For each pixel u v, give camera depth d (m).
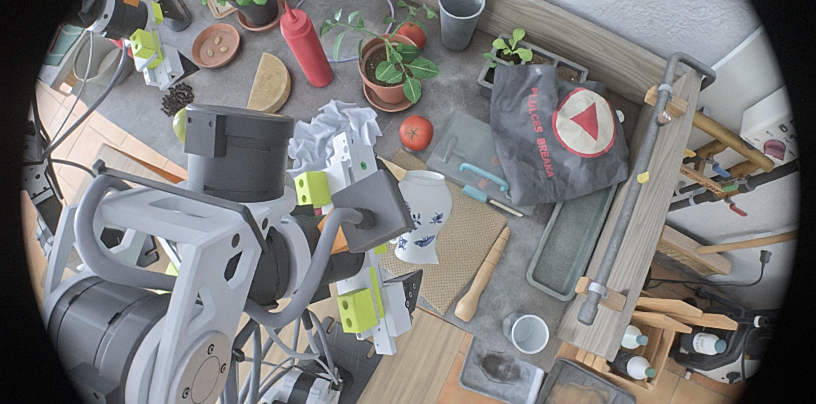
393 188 0.218
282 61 0.707
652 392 1.105
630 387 1.306
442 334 0.609
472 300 0.561
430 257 0.349
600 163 0.581
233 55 0.698
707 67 0.487
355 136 0.657
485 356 1.350
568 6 0.594
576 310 0.542
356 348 0.596
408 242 0.344
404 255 0.349
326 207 0.302
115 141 1.608
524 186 0.573
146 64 0.405
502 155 0.598
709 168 0.732
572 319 0.540
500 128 0.618
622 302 0.423
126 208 0.145
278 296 0.223
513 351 0.567
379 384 0.590
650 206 0.475
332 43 0.715
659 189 0.472
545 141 0.603
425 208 0.319
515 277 0.596
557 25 0.602
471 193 0.592
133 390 0.104
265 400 0.394
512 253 0.606
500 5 0.628
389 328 0.289
